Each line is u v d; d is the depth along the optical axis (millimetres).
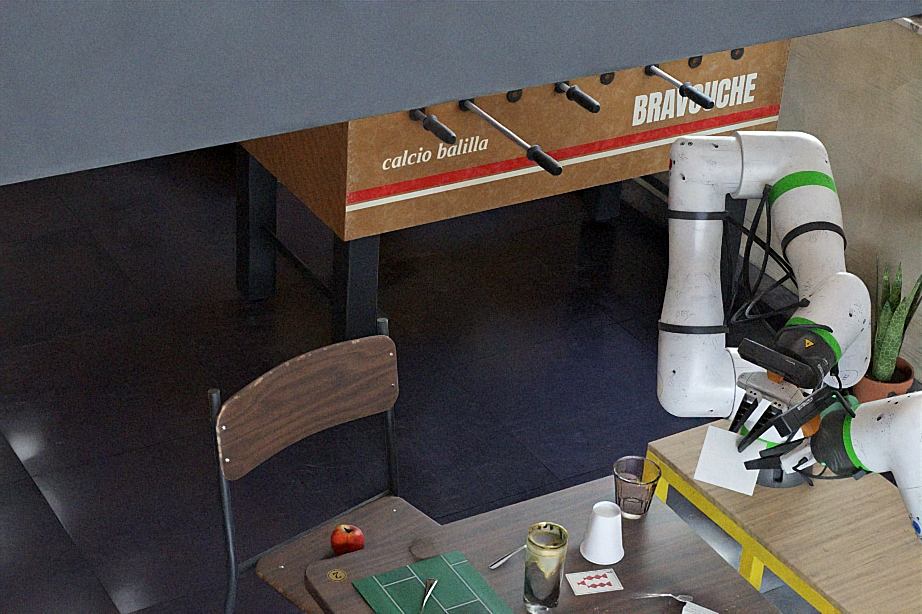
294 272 5673
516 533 3369
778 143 3398
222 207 6012
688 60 5052
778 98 5301
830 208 3323
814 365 2994
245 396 3603
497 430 4998
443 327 5446
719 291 3439
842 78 5188
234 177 6203
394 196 4742
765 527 3422
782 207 3345
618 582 3264
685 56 939
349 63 832
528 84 893
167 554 4452
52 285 5515
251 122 820
